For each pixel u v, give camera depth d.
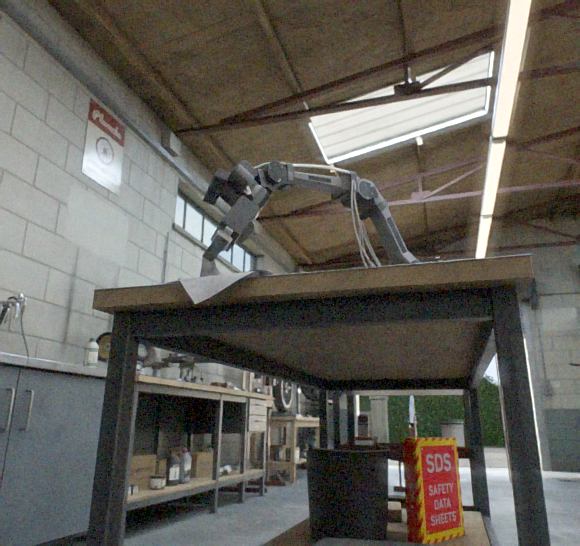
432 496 1.637
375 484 1.614
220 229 1.107
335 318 0.900
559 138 5.915
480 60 4.834
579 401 7.858
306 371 2.142
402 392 2.870
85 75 3.631
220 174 1.117
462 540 1.642
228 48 4.050
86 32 3.683
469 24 4.279
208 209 5.624
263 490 4.769
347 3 3.853
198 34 3.874
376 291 0.871
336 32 4.096
